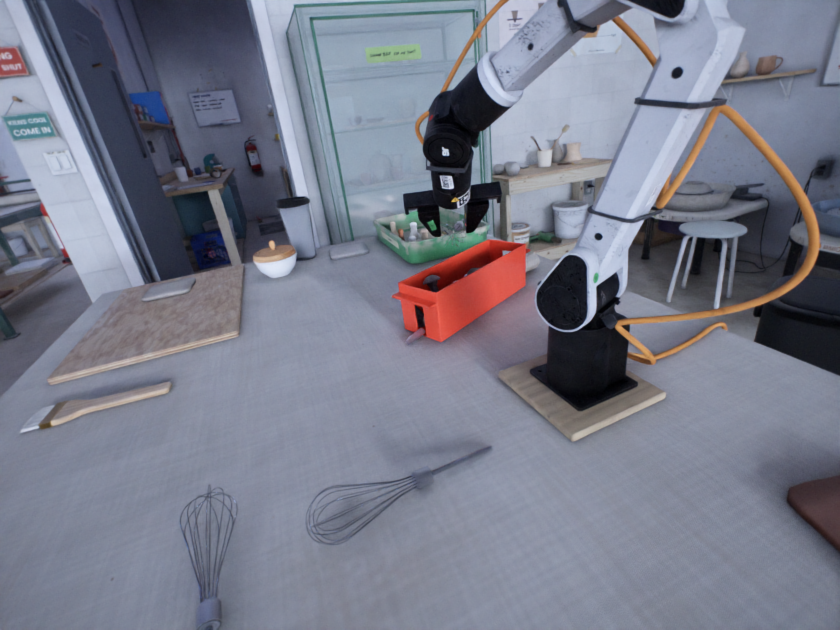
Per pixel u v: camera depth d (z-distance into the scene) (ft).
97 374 2.206
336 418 1.633
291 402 1.766
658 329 1.951
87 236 7.406
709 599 0.910
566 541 1.068
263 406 1.764
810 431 1.297
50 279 15.205
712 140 9.861
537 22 1.162
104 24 12.047
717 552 0.998
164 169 14.707
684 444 1.310
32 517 1.354
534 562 1.028
